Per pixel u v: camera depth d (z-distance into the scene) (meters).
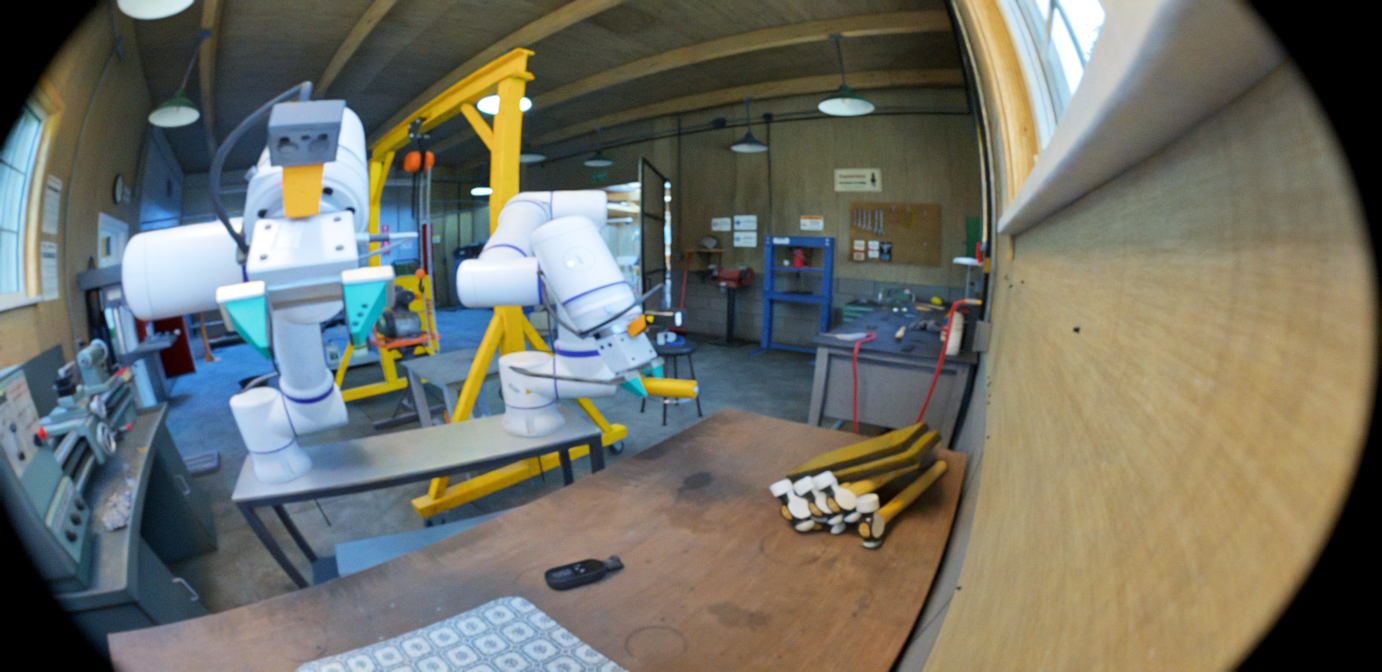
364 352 4.078
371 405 2.969
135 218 1.736
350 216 0.218
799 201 4.647
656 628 0.398
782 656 0.338
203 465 1.493
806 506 0.606
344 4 1.460
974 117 2.759
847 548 0.543
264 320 0.153
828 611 0.410
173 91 1.393
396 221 7.302
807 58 3.167
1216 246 0.055
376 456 1.058
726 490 0.742
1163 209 0.089
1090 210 0.190
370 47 2.231
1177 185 0.073
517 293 0.701
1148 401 0.097
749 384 3.715
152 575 0.311
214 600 0.643
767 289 4.689
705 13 2.403
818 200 4.516
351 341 0.182
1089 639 0.053
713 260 5.482
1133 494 0.084
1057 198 0.234
